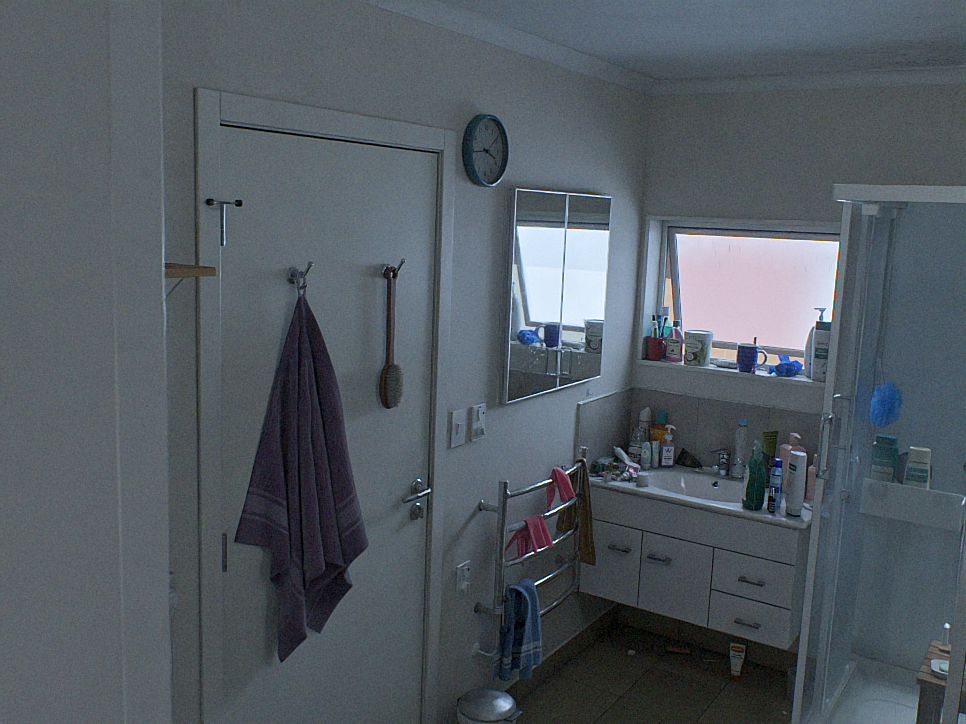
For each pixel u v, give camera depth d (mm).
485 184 2845
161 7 1852
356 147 2391
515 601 3203
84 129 646
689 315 4191
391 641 2782
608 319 3786
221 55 1990
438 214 2716
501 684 3389
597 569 3709
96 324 672
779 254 3833
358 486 2563
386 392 2559
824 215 3542
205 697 2157
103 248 669
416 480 2782
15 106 603
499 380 3114
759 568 3341
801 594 3410
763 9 2480
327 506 2273
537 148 3148
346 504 2286
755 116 3643
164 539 745
